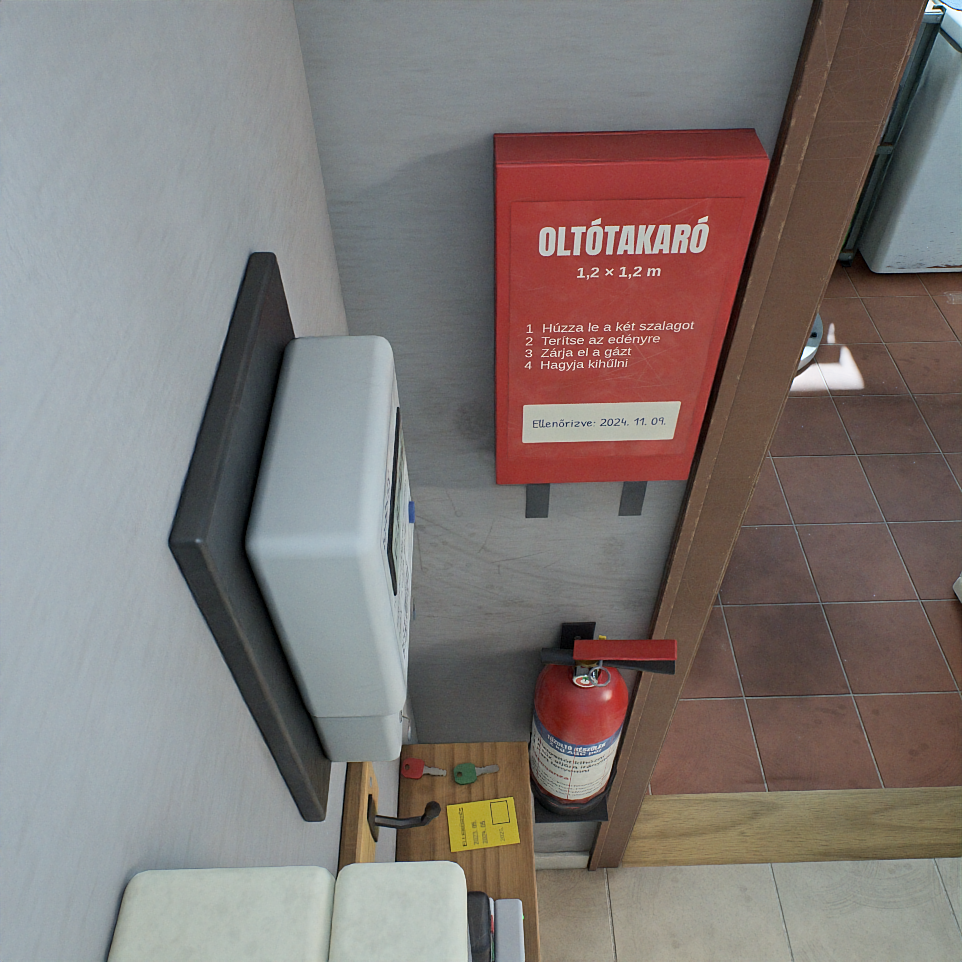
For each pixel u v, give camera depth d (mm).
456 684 1099
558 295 583
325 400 350
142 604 245
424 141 541
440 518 835
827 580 2127
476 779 945
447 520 838
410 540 451
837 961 1560
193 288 297
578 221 540
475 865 885
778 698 1914
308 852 463
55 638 195
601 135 534
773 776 1794
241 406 311
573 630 996
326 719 414
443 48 498
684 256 562
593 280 575
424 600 947
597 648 902
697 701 1911
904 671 1956
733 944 1581
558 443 696
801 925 1601
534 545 873
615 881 1657
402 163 552
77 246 210
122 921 220
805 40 492
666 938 1589
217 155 328
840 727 1866
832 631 2029
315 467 325
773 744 1841
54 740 193
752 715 1887
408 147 544
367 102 521
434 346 669
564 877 1663
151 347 257
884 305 2880
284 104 449
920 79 2527
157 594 257
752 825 1721
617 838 1537
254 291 351
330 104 521
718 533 844
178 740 271
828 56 489
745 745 1840
